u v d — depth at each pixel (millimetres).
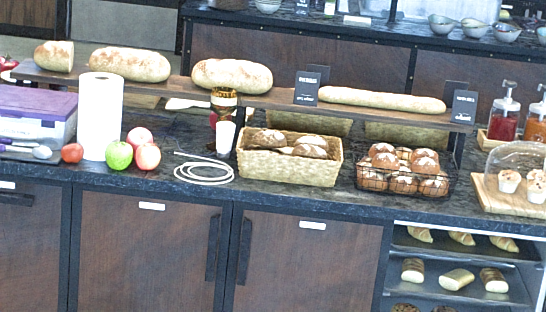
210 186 2759
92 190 2809
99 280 2904
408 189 2848
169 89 3099
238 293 2896
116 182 2767
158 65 3115
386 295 2910
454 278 2967
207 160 2960
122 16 8050
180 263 2873
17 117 2833
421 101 3141
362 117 3085
